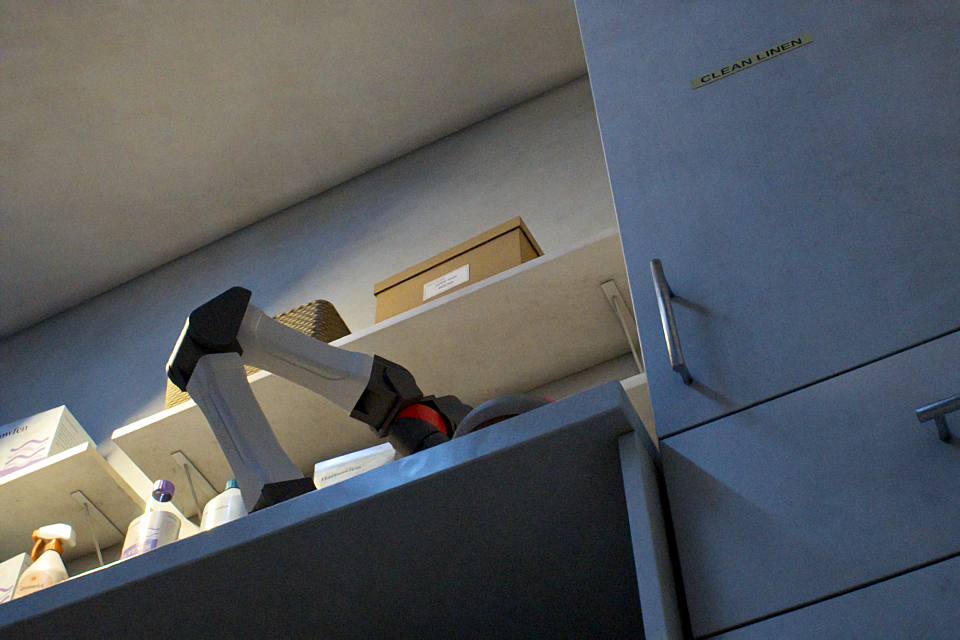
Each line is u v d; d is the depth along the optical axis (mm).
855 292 1097
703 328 1161
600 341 2050
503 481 1084
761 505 974
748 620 901
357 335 2050
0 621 1227
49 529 2177
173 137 2948
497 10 2751
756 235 1223
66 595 1206
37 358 3143
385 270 2634
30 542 2363
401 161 2968
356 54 2816
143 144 2959
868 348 1041
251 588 1176
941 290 1048
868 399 1000
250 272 2921
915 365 1001
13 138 2943
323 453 2209
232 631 1219
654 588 912
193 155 2981
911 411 969
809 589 895
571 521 1118
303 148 2972
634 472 1009
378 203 2868
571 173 2565
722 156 1350
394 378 1550
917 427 954
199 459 2218
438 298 2016
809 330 1091
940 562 857
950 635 811
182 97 2881
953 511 882
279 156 2985
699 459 1042
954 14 1337
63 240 3134
